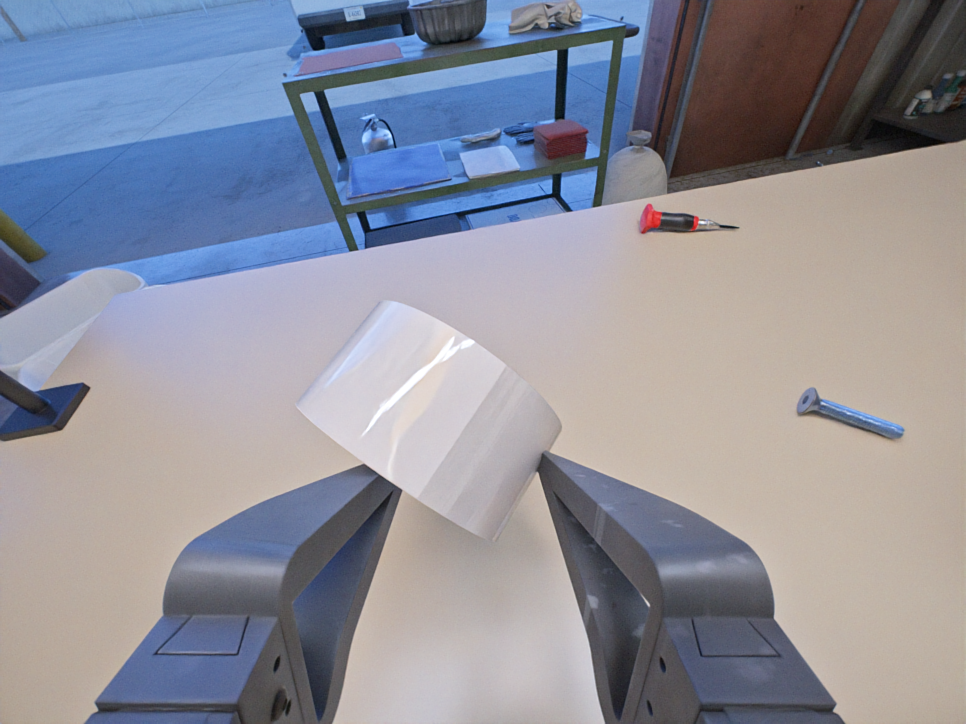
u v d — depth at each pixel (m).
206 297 0.541
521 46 1.151
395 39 1.433
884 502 0.274
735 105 2.121
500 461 0.121
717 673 0.056
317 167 1.269
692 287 0.451
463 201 2.427
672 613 0.064
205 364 0.446
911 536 0.258
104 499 0.339
